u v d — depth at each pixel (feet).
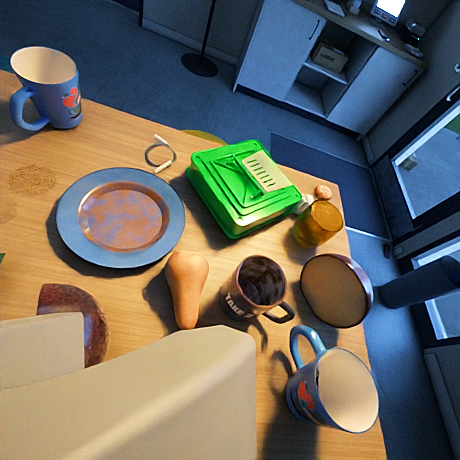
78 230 1.323
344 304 1.428
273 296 1.356
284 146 8.014
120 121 1.873
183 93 7.679
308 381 1.087
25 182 1.408
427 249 6.374
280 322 1.360
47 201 1.399
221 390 0.217
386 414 4.805
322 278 1.515
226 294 1.318
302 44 7.319
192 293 1.260
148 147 1.830
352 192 8.003
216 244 1.622
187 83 8.007
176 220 1.545
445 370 5.339
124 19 8.648
